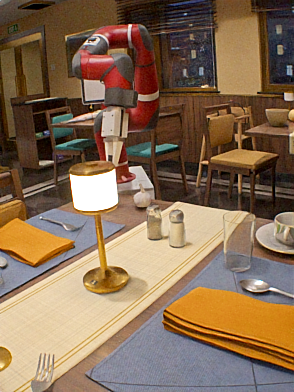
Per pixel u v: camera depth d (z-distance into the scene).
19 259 0.816
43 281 0.730
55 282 0.725
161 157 3.279
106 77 1.103
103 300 0.658
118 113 1.105
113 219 1.042
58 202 3.554
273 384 0.423
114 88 1.093
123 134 1.126
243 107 3.725
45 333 0.567
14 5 4.505
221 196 3.403
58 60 5.196
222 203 3.223
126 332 0.566
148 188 1.695
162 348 0.520
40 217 1.067
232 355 0.490
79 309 0.632
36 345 0.537
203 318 0.551
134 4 4.122
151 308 0.627
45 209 3.383
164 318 0.561
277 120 2.495
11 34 5.719
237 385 0.432
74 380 0.464
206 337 0.523
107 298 0.663
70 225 1.000
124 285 0.698
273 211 2.951
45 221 1.052
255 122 3.695
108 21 4.434
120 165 1.796
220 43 3.655
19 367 0.486
